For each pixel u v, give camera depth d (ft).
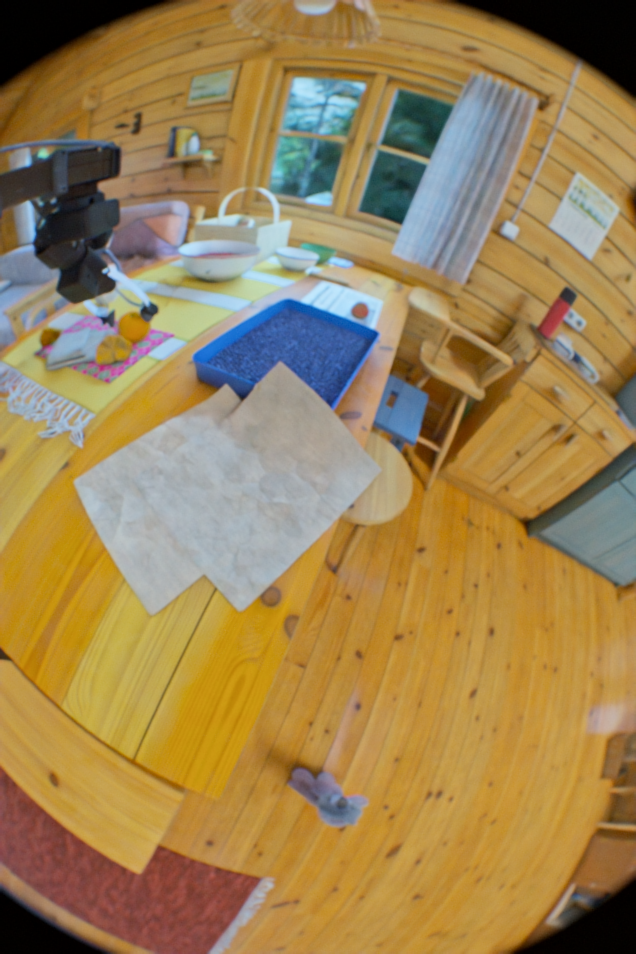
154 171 2.485
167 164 2.377
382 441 2.747
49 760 0.761
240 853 1.308
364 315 2.155
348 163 2.202
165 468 1.077
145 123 1.509
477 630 3.368
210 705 0.686
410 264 3.163
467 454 4.014
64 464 0.978
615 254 1.433
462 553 4.007
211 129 1.832
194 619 0.822
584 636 3.533
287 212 3.049
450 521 4.281
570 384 2.443
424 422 5.331
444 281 3.166
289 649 2.882
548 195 1.434
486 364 3.302
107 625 0.729
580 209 1.296
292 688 2.648
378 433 4.172
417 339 4.139
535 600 3.794
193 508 1.017
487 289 3.006
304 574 0.986
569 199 1.285
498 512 4.644
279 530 1.050
